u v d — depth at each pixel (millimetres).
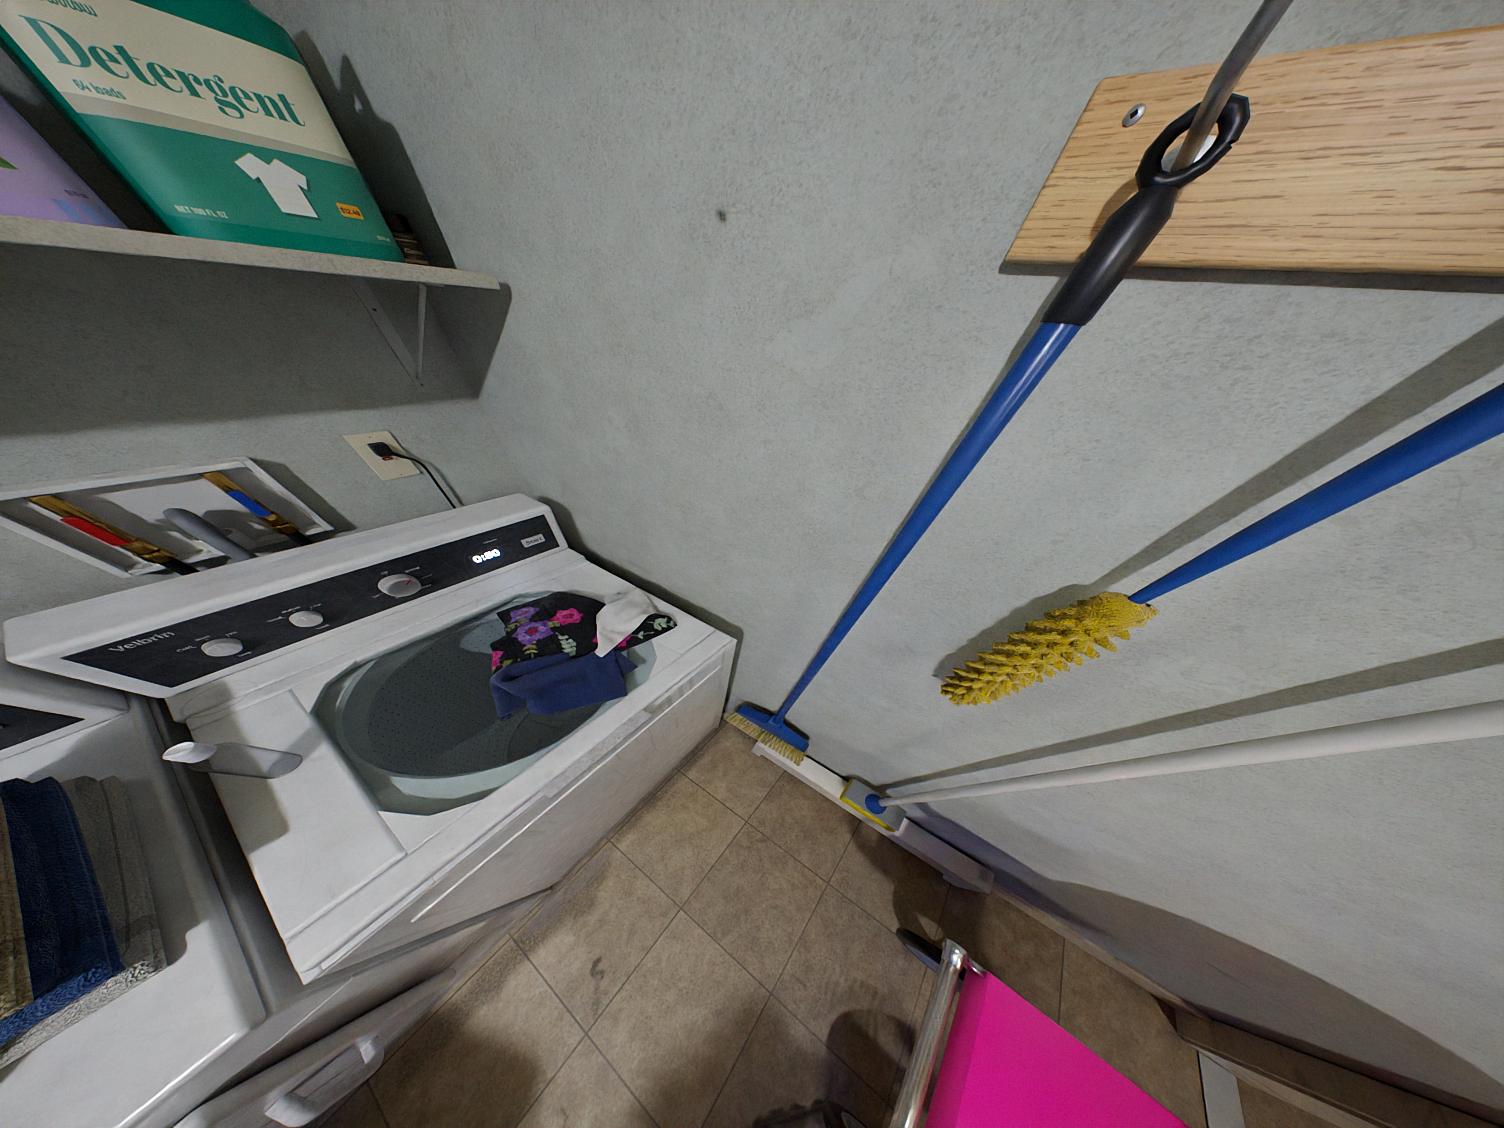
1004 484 321
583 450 671
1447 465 196
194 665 520
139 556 540
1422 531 215
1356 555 236
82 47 271
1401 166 148
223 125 321
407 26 337
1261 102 154
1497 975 379
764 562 597
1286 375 204
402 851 404
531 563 856
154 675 496
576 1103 723
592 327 460
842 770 1091
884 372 314
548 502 937
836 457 394
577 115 310
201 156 324
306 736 493
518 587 774
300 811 425
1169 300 209
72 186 296
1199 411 231
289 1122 382
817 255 284
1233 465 239
